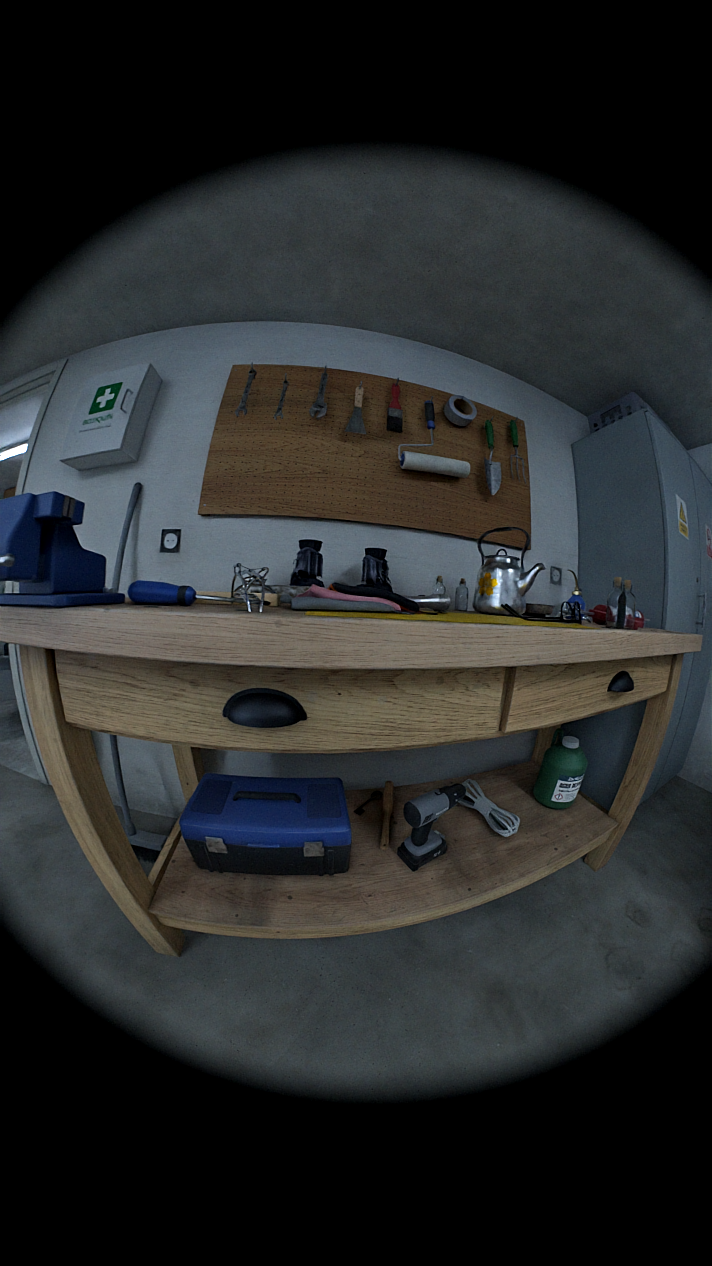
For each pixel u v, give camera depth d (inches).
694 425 26.64
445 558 35.88
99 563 10.71
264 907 15.09
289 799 21.89
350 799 32.05
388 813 28.24
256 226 10.31
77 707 9.48
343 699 12.58
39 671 8.36
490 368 34.61
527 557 38.85
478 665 11.44
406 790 34.54
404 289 21.49
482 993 10.91
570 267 11.98
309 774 34.84
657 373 21.26
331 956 15.79
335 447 30.52
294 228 11.56
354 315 26.62
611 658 13.77
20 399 17.34
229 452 27.77
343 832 19.51
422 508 33.66
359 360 30.28
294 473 29.88
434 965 14.84
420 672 13.27
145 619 8.38
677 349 14.87
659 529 25.55
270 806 21.05
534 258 12.65
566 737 30.35
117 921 11.70
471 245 13.22
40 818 17.73
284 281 19.38
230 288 18.68
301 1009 9.55
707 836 18.74
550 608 31.64
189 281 15.44
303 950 16.07
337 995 11.48
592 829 22.64
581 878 22.36
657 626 26.69
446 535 35.61
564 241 8.90
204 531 29.04
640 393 27.39
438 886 18.79
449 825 27.41
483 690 14.20
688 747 35.18
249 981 11.29
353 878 19.73
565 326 21.40
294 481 30.00
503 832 23.75
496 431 34.93
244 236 11.28
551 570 40.20
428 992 11.83
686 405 23.58
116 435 20.82
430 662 10.92
